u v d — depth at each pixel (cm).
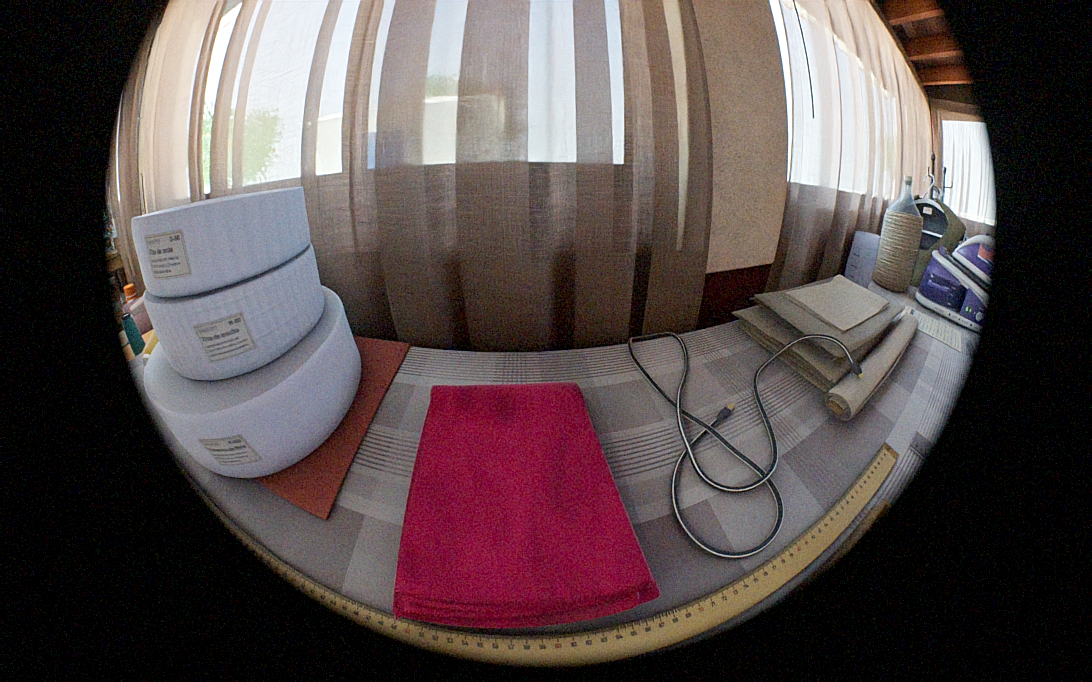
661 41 34.6
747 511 8.7
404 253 37.2
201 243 8.5
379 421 20.1
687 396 25.5
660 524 10.5
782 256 49.5
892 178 48.9
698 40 34.1
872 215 51.0
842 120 41.6
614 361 34.3
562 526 9.7
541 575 5.8
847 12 34.8
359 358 27.6
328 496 8.7
